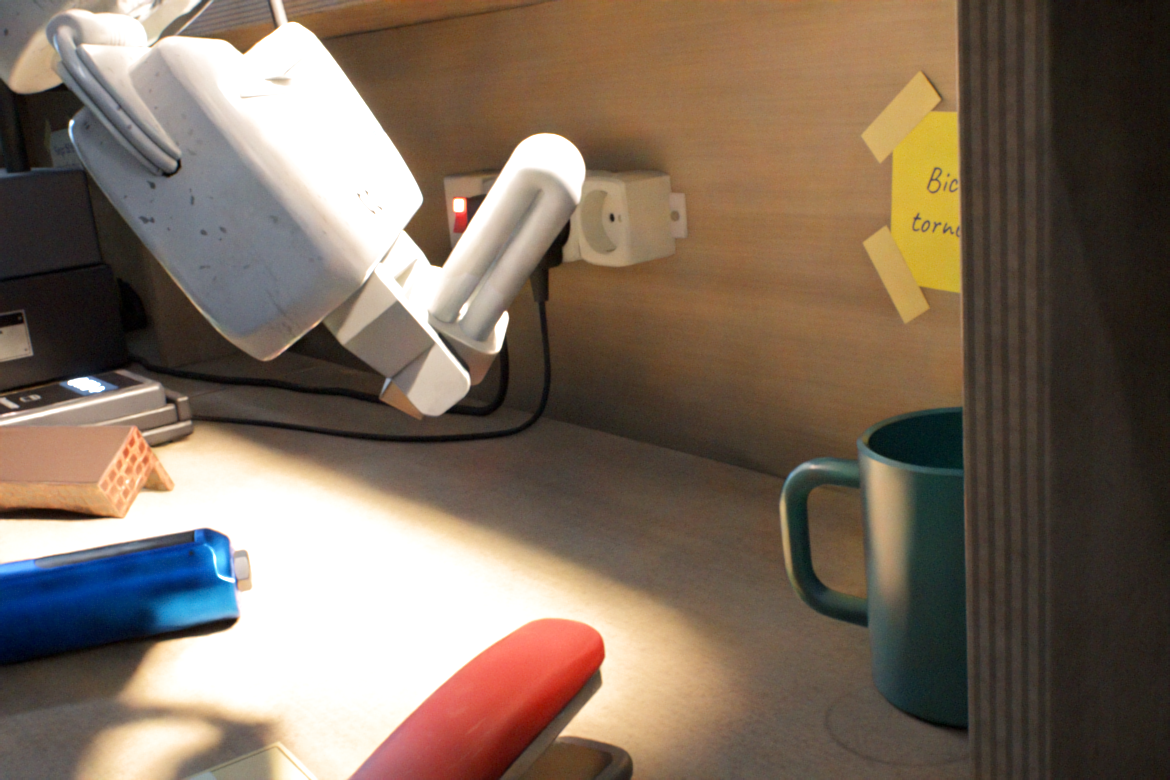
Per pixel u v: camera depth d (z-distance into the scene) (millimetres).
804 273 723
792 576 493
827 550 606
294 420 944
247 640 567
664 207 792
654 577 593
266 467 830
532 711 372
